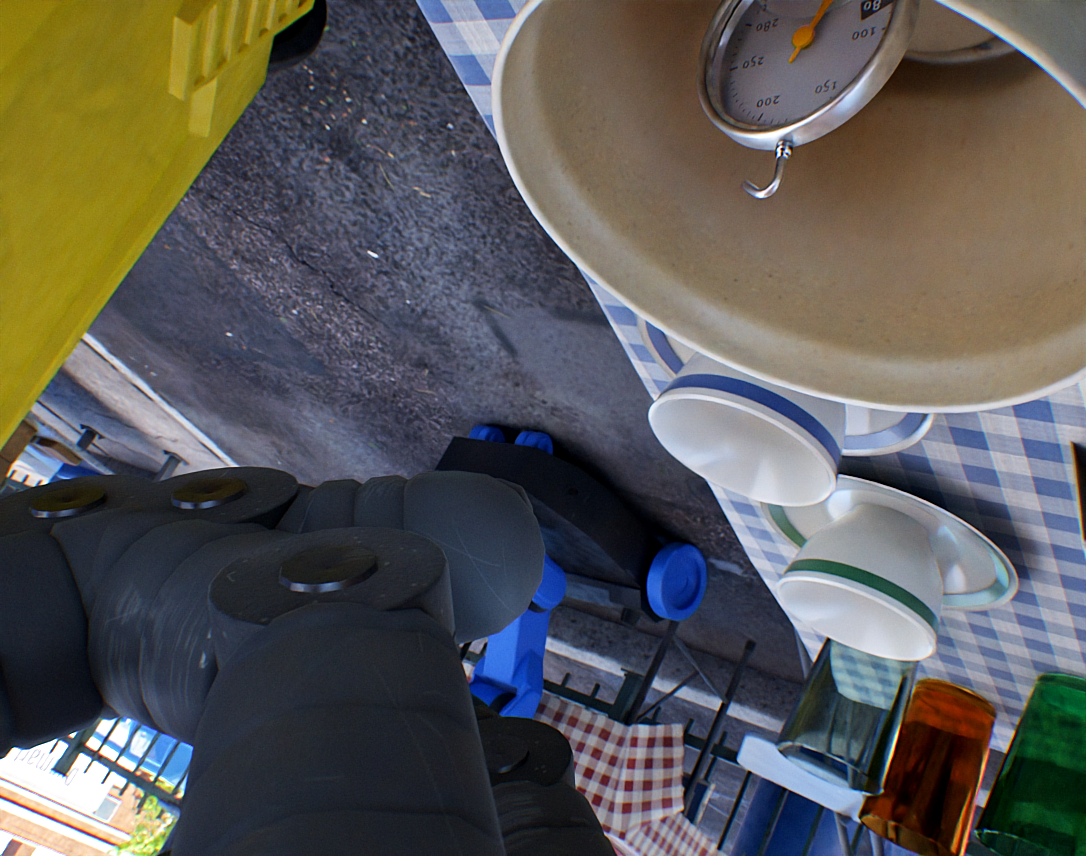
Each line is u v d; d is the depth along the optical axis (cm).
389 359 295.3
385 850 5.5
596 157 34.2
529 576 10.6
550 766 12.6
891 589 58.1
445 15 45.0
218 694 7.5
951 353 32.8
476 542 10.2
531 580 10.6
